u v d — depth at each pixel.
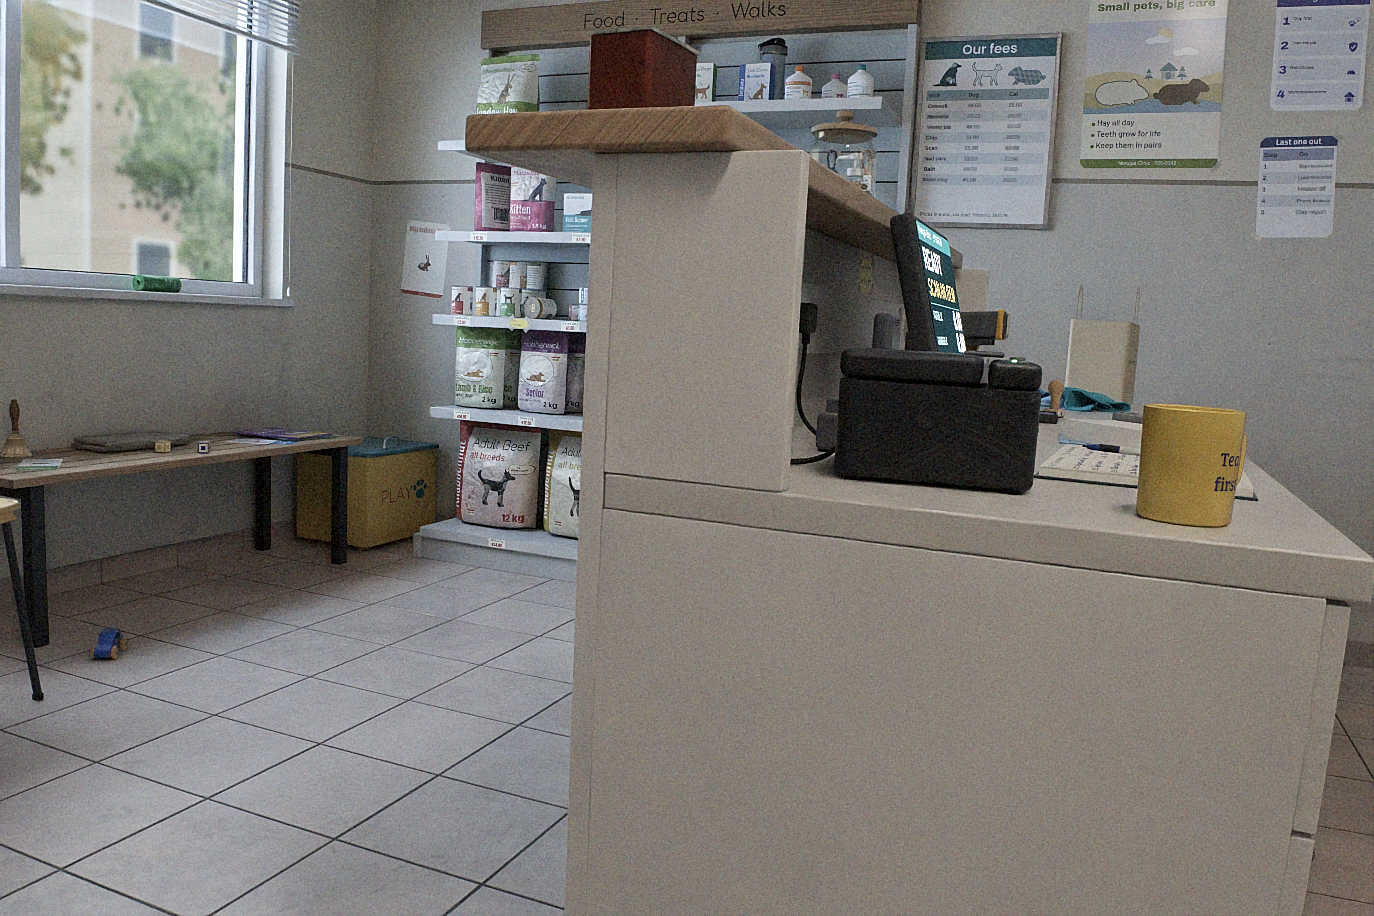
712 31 3.551
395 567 3.662
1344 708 2.657
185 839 1.707
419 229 4.173
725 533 0.930
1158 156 3.124
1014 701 0.846
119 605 3.004
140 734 2.113
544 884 1.647
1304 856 0.774
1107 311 3.224
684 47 1.020
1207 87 3.052
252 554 3.728
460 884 1.631
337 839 1.749
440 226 4.133
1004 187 3.297
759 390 0.905
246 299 3.633
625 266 0.943
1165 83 3.095
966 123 3.323
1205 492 0.833
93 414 3.150
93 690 2.333
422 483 4.126
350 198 4.132
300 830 1.768
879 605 0.882
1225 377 3.112
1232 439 0.830
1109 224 3.197
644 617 0.969
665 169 0.919
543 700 2.460
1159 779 0.808
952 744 0.869
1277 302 3.037
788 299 0.887
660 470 0.948
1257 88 3.001
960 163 3.342
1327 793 2.120
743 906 0.959
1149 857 0.816
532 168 1.062
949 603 0.859
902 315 2.057
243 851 1.683
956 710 0.865
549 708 2.411
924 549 0.864
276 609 3.066
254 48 3.725
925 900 0.891
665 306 0.931
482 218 3.753
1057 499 0.954
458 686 2.519
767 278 0.893
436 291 4.169
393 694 2.440
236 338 3.658
